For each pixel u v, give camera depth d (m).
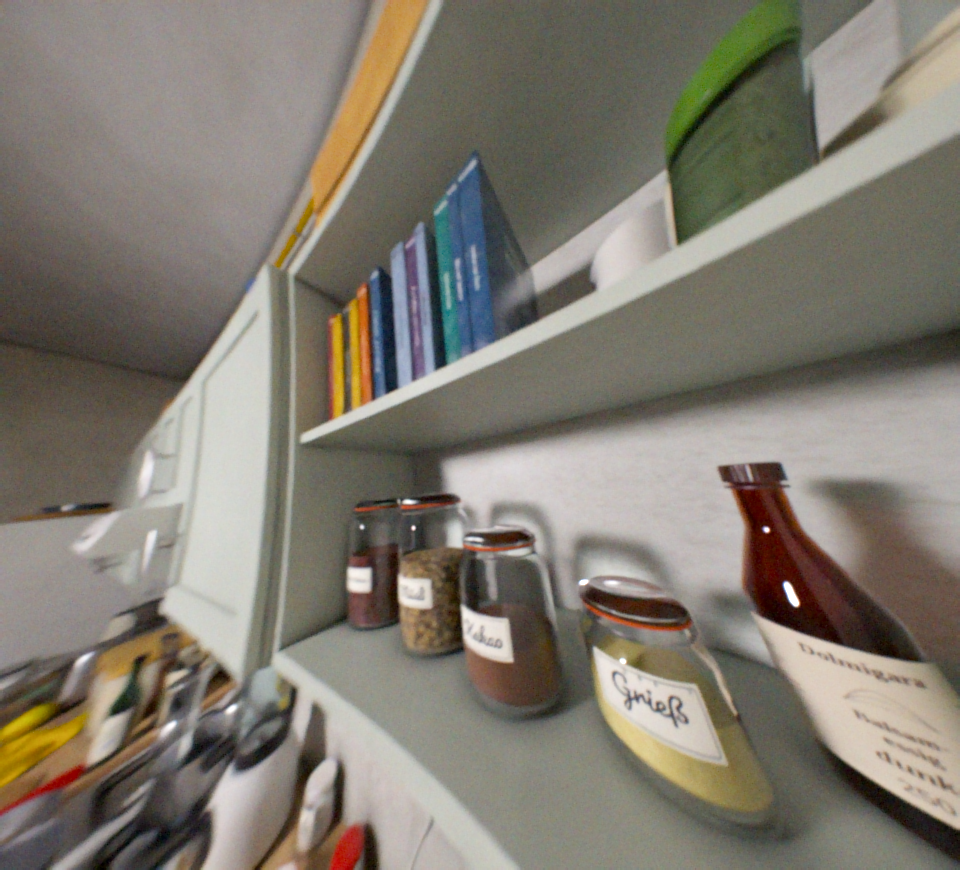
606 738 0.230
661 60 0.330
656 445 0.377
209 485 0.671
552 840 0.180
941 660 0.276
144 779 0.984
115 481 2.696
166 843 0.812
